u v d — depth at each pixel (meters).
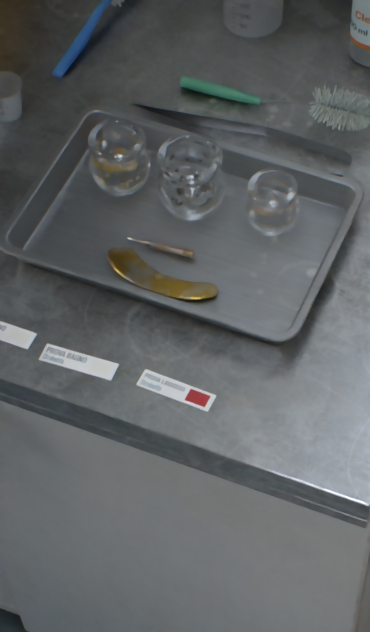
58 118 1.392
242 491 1.287
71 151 1.337
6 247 1.254
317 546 1.323
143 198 1.330
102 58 1.442
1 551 1.687
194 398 1.198
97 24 1.472
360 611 1.461
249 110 1.401
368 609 1.561
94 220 1.314
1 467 1.466
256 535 1.357
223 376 1.214
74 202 1.326
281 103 1.407
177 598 1.586
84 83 1.421
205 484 1.305
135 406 1.195
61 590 1.721
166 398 1.200
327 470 1.160
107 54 1.446
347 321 1.249
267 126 1.368
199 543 1.428
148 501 1.390
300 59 1.444
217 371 1.217
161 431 1.181
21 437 1.381
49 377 1.211
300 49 1.452
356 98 1.412
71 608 1.764
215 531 1.387
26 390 1.210
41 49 1.449
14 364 1.219
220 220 1.315
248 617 1.549
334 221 1.315
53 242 1.298
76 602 1.737
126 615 1.704
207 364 1.221
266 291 1.266
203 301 1.259
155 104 1.404
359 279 1.277
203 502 1.341
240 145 1.373
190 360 1.223
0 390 1.231
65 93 1.412
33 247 1.294
